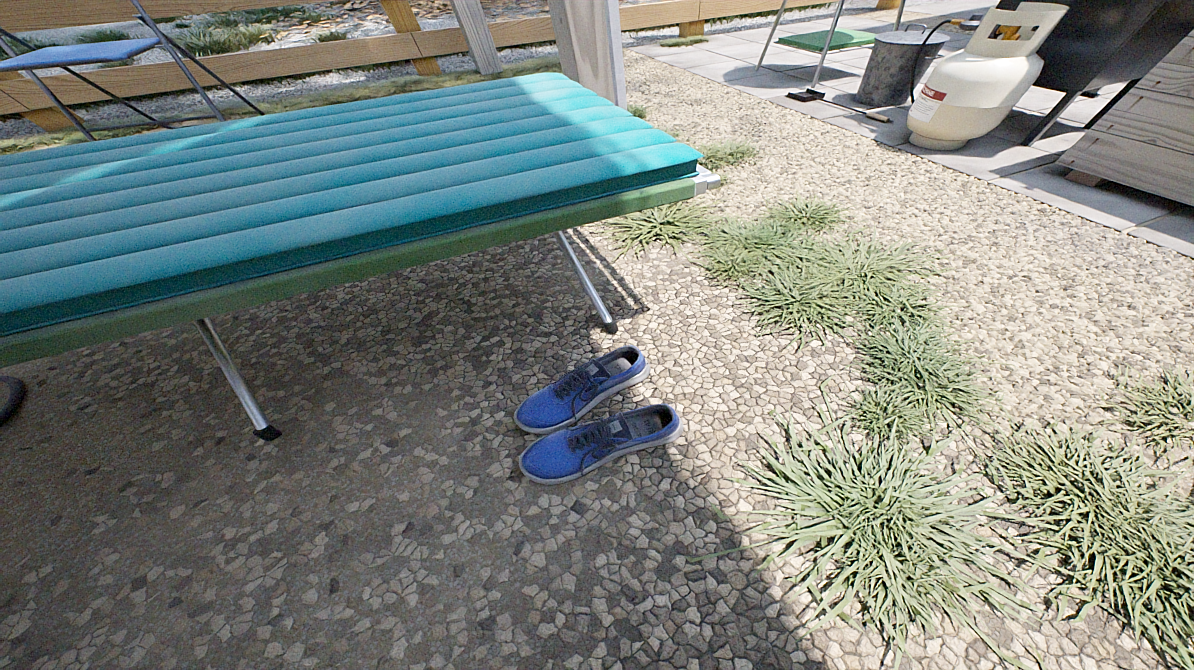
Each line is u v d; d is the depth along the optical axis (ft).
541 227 1.742
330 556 1.974
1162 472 2.027
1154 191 3.663
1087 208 3.783
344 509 2.129
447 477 2.230
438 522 2.065
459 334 3.013
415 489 2.186
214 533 2.073
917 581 1.750
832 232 3.718
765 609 1.757
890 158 4.687
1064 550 1.843
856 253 3.427
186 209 1.622
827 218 3.849
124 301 1.389
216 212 1.592
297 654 1.710
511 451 2.328
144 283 1.364
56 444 2.480
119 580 1.940
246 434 2.479
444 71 8.374
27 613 1.862
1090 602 1.713
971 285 3.130
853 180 4.366
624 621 1.750
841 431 2.329
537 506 2.101
